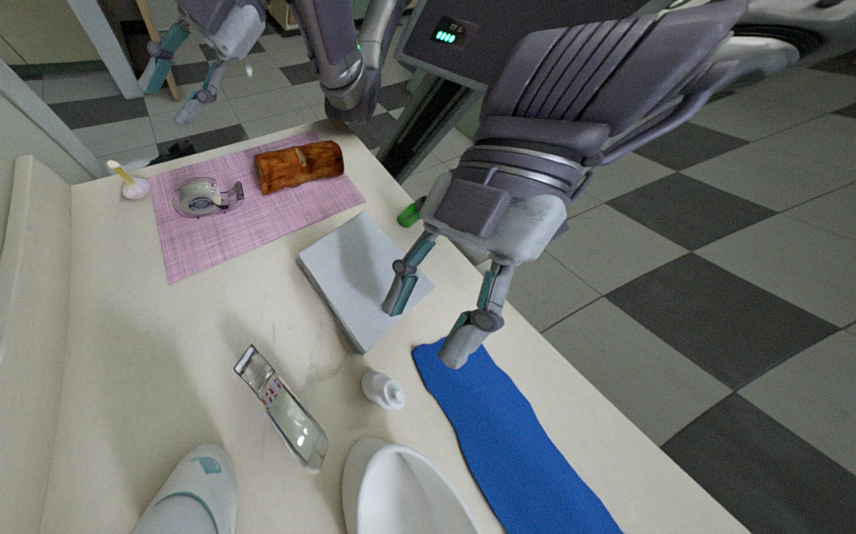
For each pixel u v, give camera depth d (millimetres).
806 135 2004
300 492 229
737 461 1031
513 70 187
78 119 1704
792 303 1355
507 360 297
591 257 1394
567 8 395
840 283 1428
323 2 262
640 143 175
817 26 325
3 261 253
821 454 1077
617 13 379
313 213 383
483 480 242
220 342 281
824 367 1225
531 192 173
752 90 2295
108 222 354
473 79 499
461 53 487
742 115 2120
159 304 299
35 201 300
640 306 1276
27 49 1757
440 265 353
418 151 877
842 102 2202
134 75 1760
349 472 223
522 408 272
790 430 1100
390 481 231
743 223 1583
